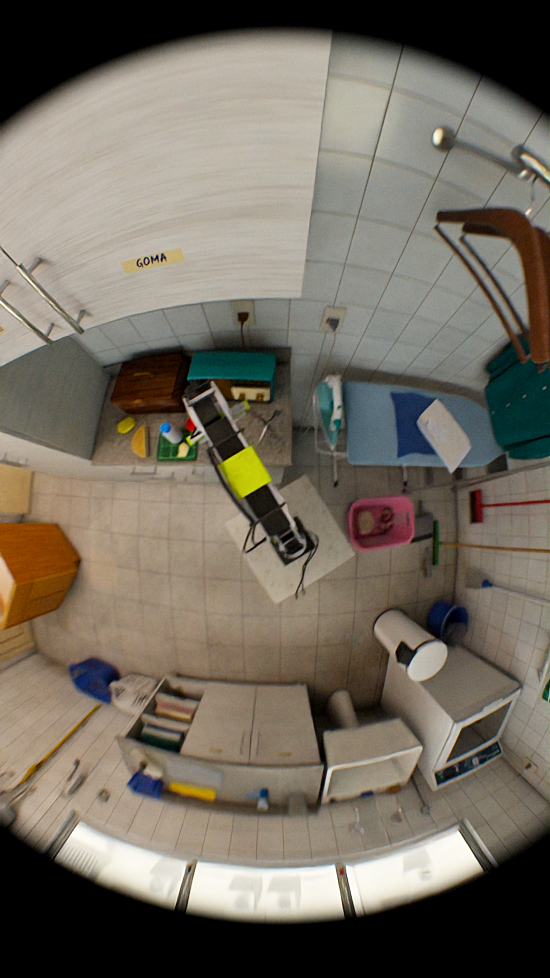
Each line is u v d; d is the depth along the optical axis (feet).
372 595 5.184
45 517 5.313
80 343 2.158
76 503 5.433
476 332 1.959
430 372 3.048
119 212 0.403
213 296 0.965
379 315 2.099
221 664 4.798
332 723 3.889
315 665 4.833
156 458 2.760
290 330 2.484
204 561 5.287
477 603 4.171
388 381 3.498
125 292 0.819
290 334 2.558
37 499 5.401
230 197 0.453
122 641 4.778
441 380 3.211
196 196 0.428
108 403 2.894
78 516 5.370
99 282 0.704
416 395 2.974
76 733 2.189
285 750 2.369
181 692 4.198
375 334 2.428
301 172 0.362
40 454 2.198
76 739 2.019
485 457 2.844
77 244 0.459
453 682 2.886
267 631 5.006
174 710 3.263
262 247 0.696
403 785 1.687
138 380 2.454
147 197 0.382
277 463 2.770
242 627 5.014
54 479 5.535
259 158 0.309
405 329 2.245
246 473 1.319
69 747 1.701
